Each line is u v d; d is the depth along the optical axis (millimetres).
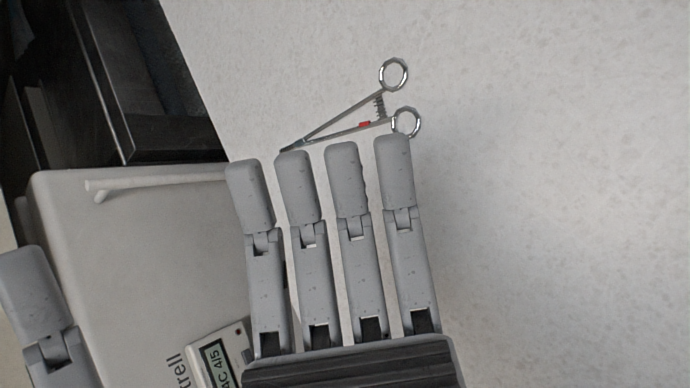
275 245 152
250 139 386
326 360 126
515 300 246
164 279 418
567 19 211
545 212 229
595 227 215
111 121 534
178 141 552
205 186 513
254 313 147
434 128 265
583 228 218
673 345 200
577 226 220
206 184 516
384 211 154
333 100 316
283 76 347
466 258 263
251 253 152
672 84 188
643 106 195
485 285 257
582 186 216
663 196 195
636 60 195
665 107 190
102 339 353
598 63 205
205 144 585
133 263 403
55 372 115
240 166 142
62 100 626
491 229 250
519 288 244
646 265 203
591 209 215
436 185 270
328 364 125
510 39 229
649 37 191
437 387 116
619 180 205
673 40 185
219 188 528
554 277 231
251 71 372
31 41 682
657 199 197
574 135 215
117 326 366
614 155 205
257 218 149
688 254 192
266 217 150
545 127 224
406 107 272
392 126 280
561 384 236
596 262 216
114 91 515
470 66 245
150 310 393
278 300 147
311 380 124
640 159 199
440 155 265
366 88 295
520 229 239
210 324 431
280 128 358
